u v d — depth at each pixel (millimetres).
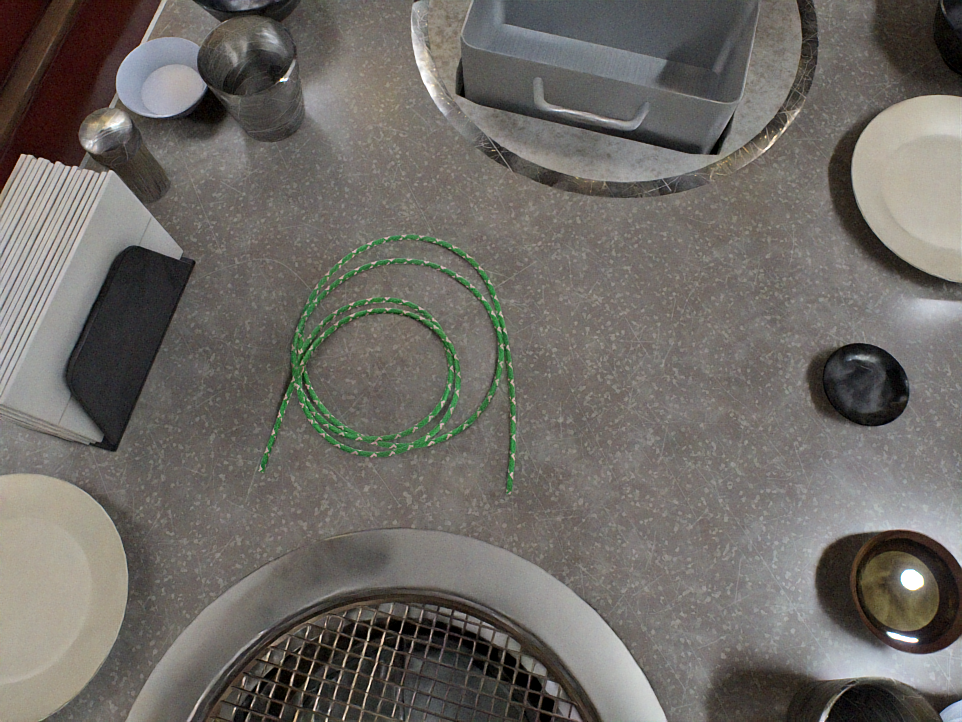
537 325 581
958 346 573
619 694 499
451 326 581
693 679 504
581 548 530
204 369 573
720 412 559
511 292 589
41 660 504
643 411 560
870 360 562
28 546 527
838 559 526
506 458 550
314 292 586
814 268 593
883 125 615
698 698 500
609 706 497
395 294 590
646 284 591
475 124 635
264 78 634
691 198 613
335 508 540
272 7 613
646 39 675
